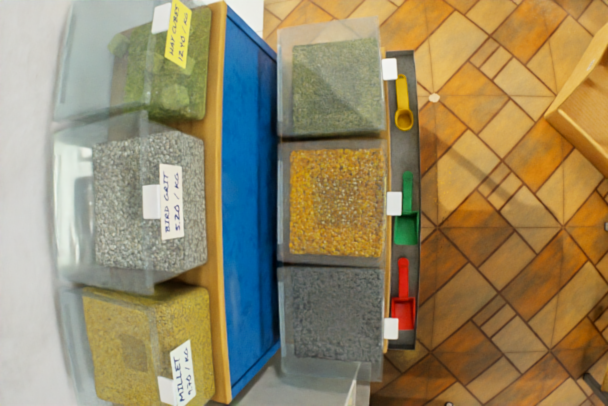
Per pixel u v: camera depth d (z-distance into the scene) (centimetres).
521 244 114.3
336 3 132.4
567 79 106.3
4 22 38.7
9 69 41.6
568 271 108.4
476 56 117.0
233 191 62.8
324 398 69.2
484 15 115.0
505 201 115.9
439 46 121.1
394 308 82.3
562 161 108.6
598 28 99.8
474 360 119.6
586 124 104.4
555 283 110.1
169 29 44.4
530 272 113.2
